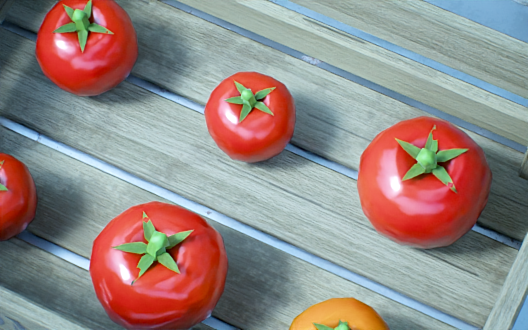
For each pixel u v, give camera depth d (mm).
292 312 730
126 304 686
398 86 777
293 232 749
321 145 770
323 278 738
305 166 764
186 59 791
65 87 761
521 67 707
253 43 796
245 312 730
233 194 758
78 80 751
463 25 704
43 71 762
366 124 775
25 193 724
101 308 731
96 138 771
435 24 710
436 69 761
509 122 756
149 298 683
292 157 767
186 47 795
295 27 773
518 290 647
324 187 759
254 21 788
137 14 803
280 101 740
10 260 742
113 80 760
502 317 641
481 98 752
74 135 772
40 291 735
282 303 732
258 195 757
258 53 793
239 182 761
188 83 785
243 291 735
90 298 733
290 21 772
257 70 789
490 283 737
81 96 769
